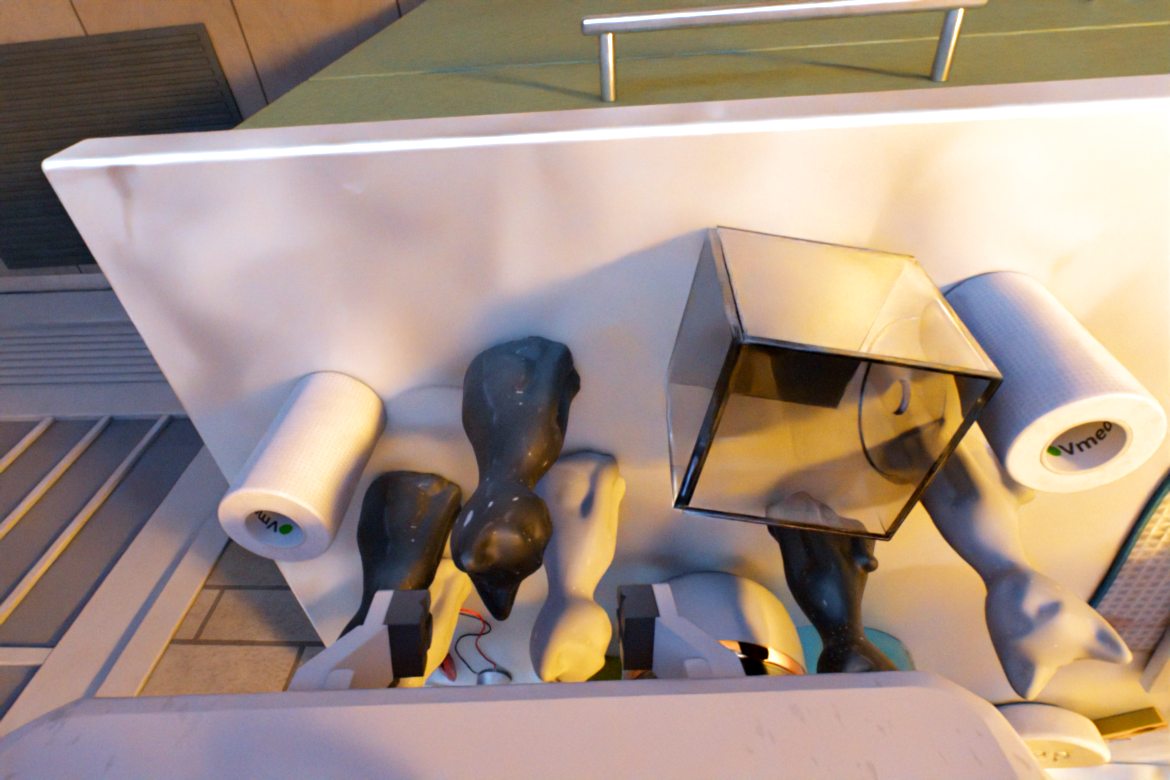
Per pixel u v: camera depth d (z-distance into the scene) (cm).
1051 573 35.9
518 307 27.1
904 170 22.6
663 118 22.9
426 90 37.5
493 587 21.6
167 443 92.7
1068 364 20.2
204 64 102.6
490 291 26.7
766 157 22.6
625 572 38.2
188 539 76.9
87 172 24.5
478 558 19.9
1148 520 32.4
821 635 28.9
